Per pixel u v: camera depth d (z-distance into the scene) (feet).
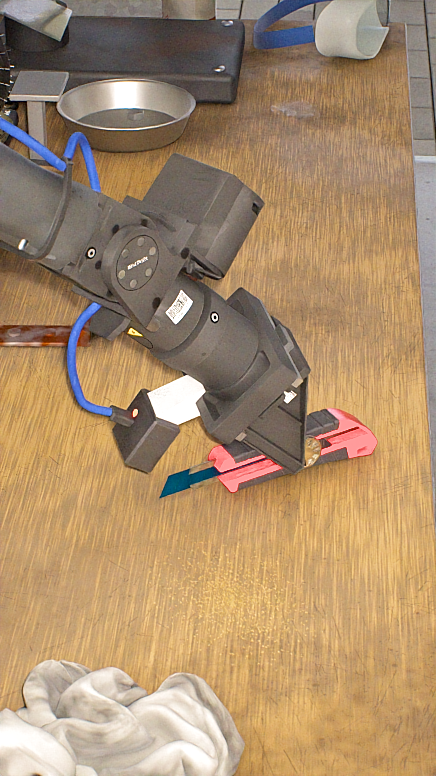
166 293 4.064
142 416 4.412
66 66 6.797
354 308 5.398
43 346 5.201
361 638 4.056
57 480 4.604
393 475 4.623
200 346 4.222
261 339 4.329
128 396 4.961
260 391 4.261
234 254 4.231
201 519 4.455
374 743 3.759
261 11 16.880
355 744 3.756
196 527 4.426
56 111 6.729
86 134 6.373
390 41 7.370
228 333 4.263
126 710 3.641
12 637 4.060
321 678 3.937
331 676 3.943
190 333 4.231
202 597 4.185
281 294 5.476
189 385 4.408
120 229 3.933
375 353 5.165
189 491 4.561
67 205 3.793
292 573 4.264
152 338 4.195
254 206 4.319
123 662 3.984
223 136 6.525
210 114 6.703
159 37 7.068
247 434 4.466
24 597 4.186
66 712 3.699
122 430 4.466
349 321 5.329
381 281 5.549
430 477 4.620
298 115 6.694
